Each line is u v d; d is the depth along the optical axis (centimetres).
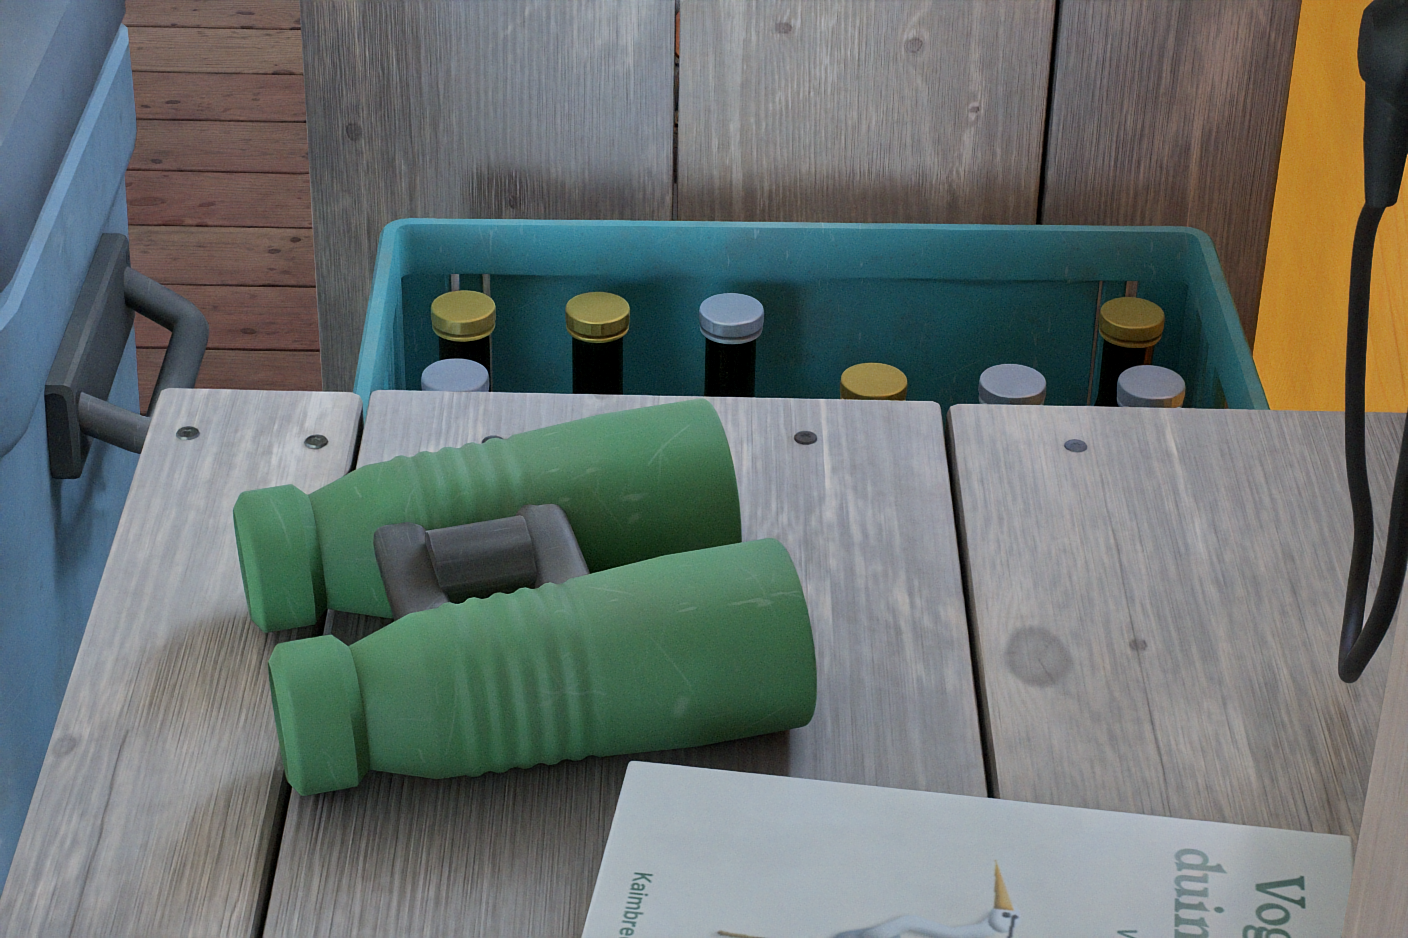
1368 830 24.0
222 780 80.7
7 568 126.1
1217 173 154.5
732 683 79.2
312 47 150.9
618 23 150.1
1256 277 157.9
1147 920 72.5
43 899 76.3
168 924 75.6
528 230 147.2
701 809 75.8
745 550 80.9
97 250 140.9
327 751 77.6
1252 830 75.5
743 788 76.6
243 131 305.2
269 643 86.1
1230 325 139.9
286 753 77.8
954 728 83.2
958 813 75.9
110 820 79.1
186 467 94.2
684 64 151.3
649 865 73.9
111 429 132.2
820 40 150.6
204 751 81.7
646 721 79.2
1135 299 147.4
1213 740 83.1
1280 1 149.3
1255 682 85.5
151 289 142.0
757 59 151.2
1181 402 140.3
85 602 142.2
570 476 85.2
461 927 75.7
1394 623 88.2
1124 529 92.2
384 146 153.9
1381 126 80.7
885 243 147.9
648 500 85.3
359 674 78.3
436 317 144.8
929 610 88.2
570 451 85.7
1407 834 22.7
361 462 94.6
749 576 79.9
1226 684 85.4
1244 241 156.7
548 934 75.5
